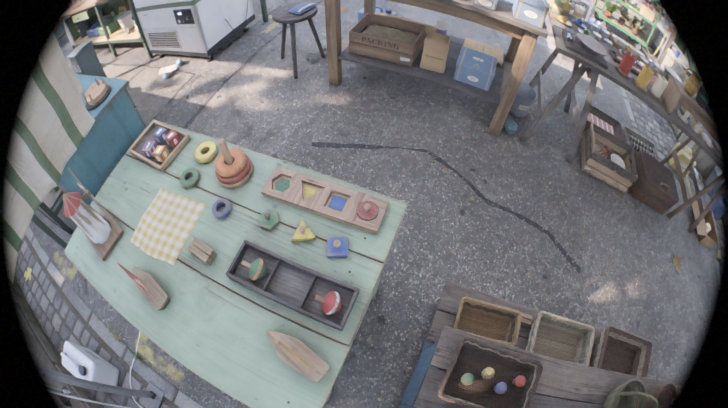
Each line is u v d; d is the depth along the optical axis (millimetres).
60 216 1556
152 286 701
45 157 452
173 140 935
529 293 1418
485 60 1722
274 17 1774
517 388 746
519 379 718
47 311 1216
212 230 821
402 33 1857
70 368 896
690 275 1409
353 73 2156
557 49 1214
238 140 1842
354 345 1308
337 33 1735
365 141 1841
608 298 1384
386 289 1433
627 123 2121
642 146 1856
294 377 651
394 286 1440
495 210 1640
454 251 1525
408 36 1843
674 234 1579
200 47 2106
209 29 2030
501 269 1481
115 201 859
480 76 1694
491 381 763
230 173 846
